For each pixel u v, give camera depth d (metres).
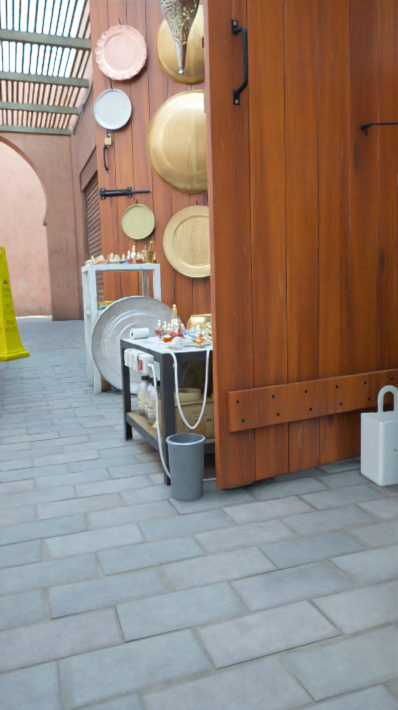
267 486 1.441
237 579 0.995
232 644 0.807
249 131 1.315
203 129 3.002
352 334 1.539
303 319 1.447
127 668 0.764
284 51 1.343
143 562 1.059
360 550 1.086
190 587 0.970
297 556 1.065
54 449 1.849
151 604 0.916
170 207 3.171
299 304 1.436
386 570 1.003
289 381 1.443
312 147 1.411
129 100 3.092
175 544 1.130
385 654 0.779
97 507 1.341
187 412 1.513
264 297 1.379
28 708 0.696
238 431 1.377
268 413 1.396
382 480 1.417
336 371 1.522
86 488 1.469
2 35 6.215
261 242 1.360
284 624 0.852
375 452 1.432
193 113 3.004
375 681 0.729
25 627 0.865
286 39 1.342
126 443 1.900
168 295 3.235
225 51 1.263
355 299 1.532
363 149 1.496
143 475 1.563
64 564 1.063
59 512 1.313
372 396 1.574
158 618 0.877
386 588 0.946
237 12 1.269
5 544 1.160
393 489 1.399
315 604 0.909
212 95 1.257
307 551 1.084
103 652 0.798
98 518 1.274
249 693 0.710
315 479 1.495
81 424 2.197
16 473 1.608
